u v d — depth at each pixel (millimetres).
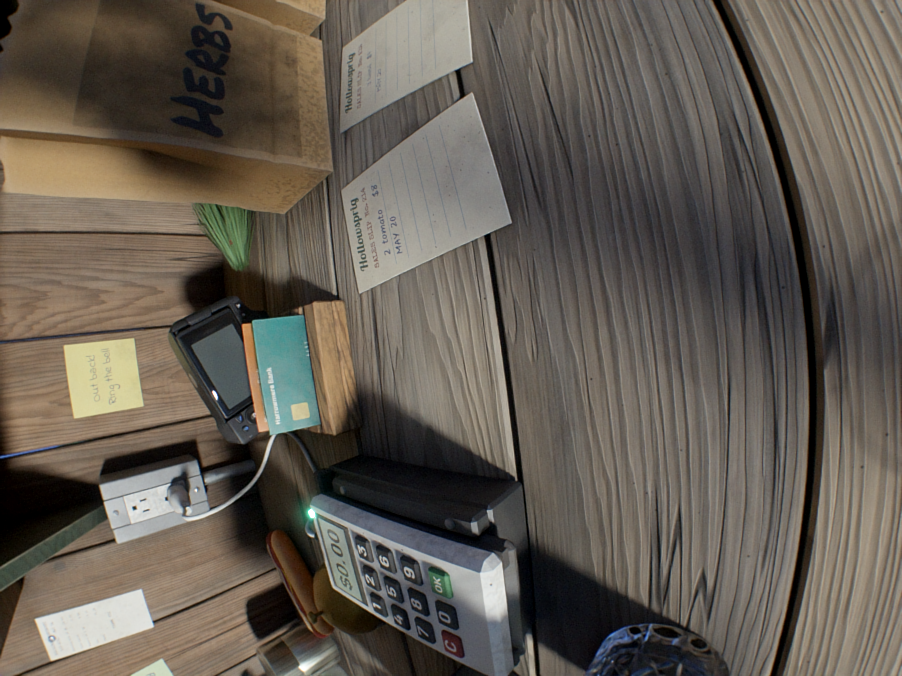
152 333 386
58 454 283
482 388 205
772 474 116
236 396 290
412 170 220
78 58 134
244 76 222
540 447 186
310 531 253
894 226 80
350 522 199
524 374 188
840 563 95
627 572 158
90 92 142
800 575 107
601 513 166
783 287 111
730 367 126
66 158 164
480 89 185
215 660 363
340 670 395
